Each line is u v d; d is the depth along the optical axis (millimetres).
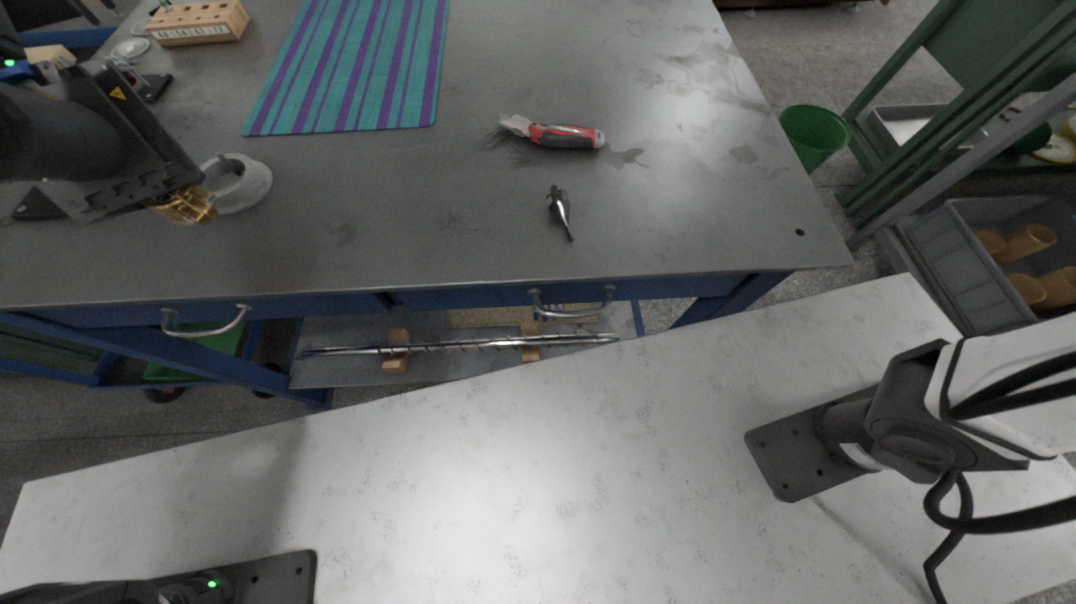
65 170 221
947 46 1129
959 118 1071
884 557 313
